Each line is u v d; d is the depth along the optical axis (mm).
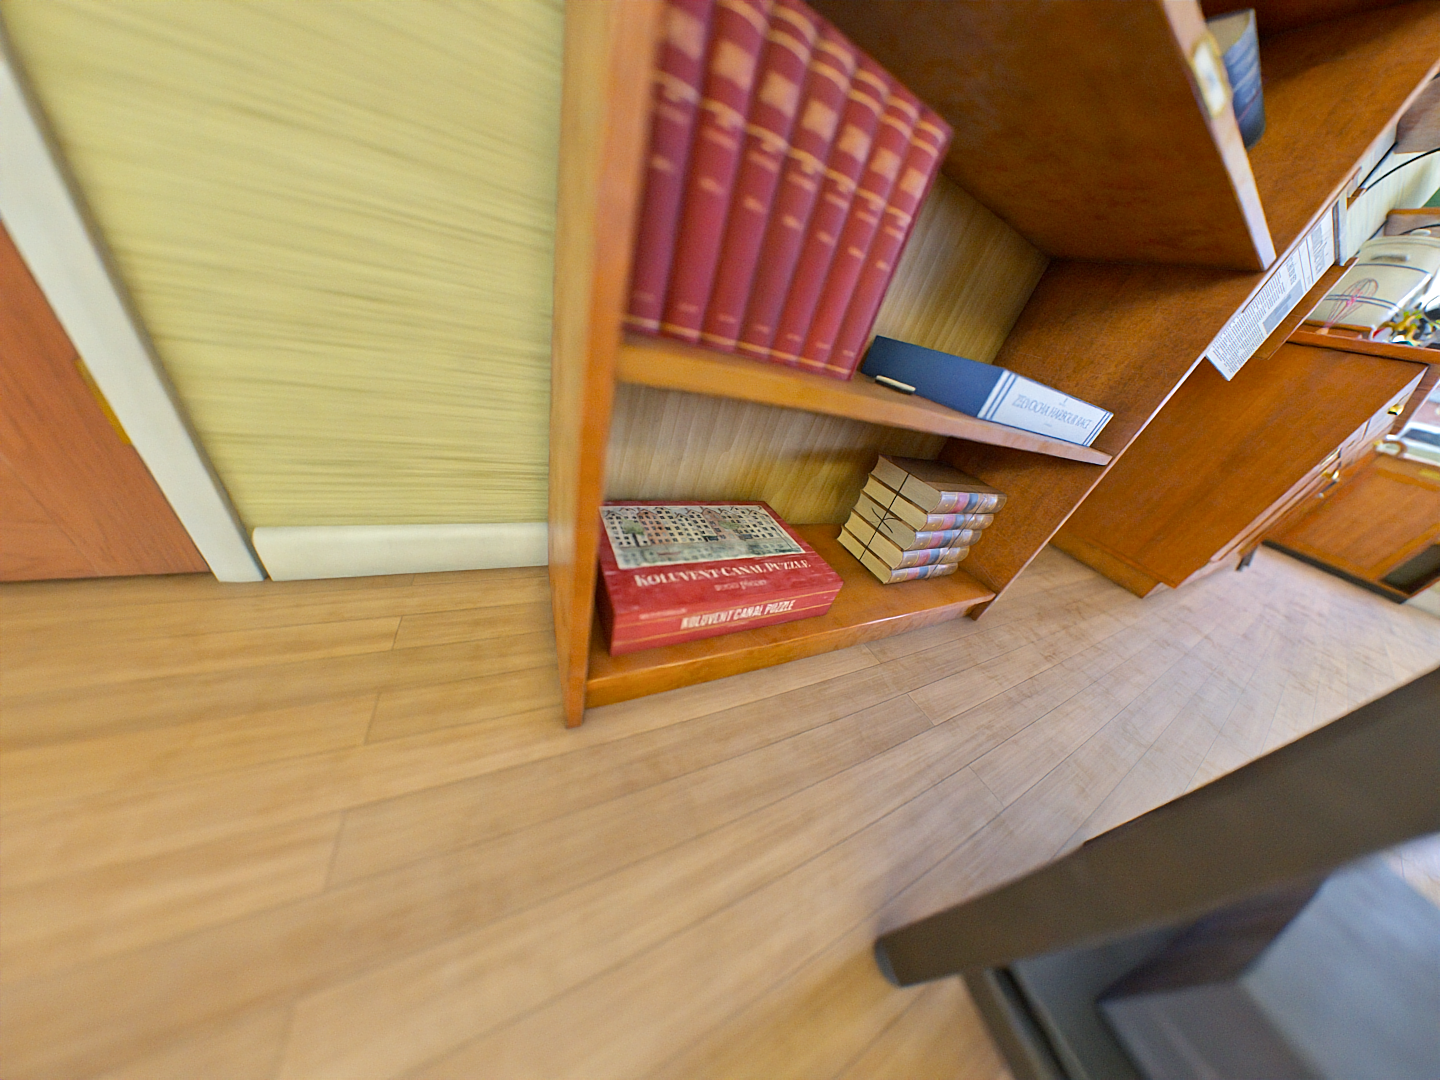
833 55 240
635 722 471
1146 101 296
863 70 253
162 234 306
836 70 245
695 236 275
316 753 355
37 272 283
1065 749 600
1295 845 135
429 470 517
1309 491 1419
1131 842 181
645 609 420
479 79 331
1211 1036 181
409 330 420
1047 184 463
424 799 349
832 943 333
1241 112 408
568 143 285
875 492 746
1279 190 465
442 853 320
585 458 253
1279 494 991
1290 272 713
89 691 340
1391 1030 168
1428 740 112
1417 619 2304
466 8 303
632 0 142
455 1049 237
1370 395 857
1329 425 913
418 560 569
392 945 268
